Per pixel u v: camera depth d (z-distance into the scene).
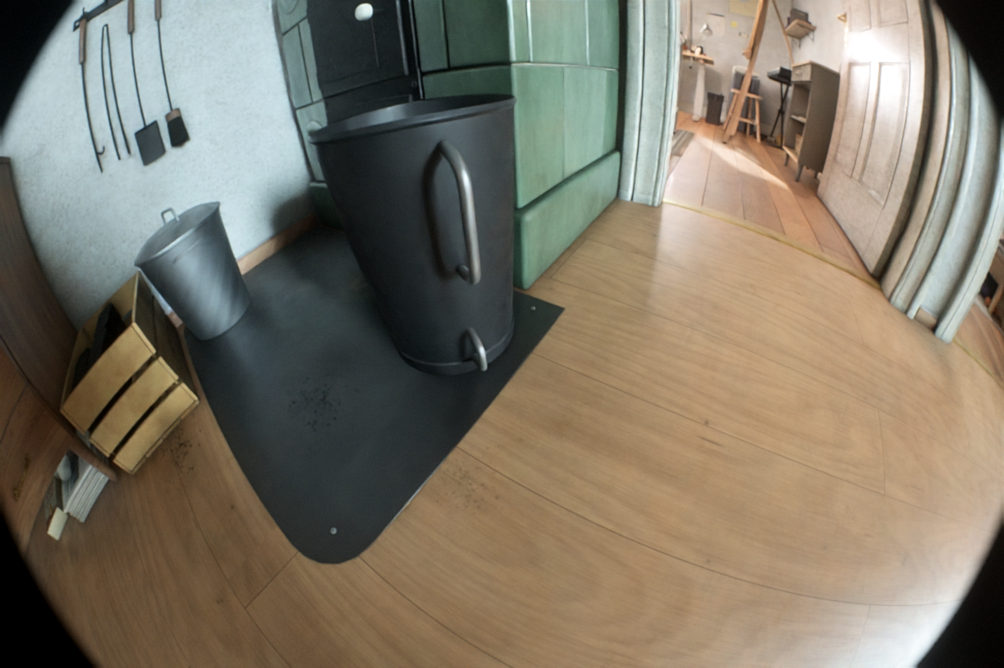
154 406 0.381
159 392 0.373
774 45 1.947
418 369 0.494
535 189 0.559
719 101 2.401
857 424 0.329
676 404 0.428
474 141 0.277
